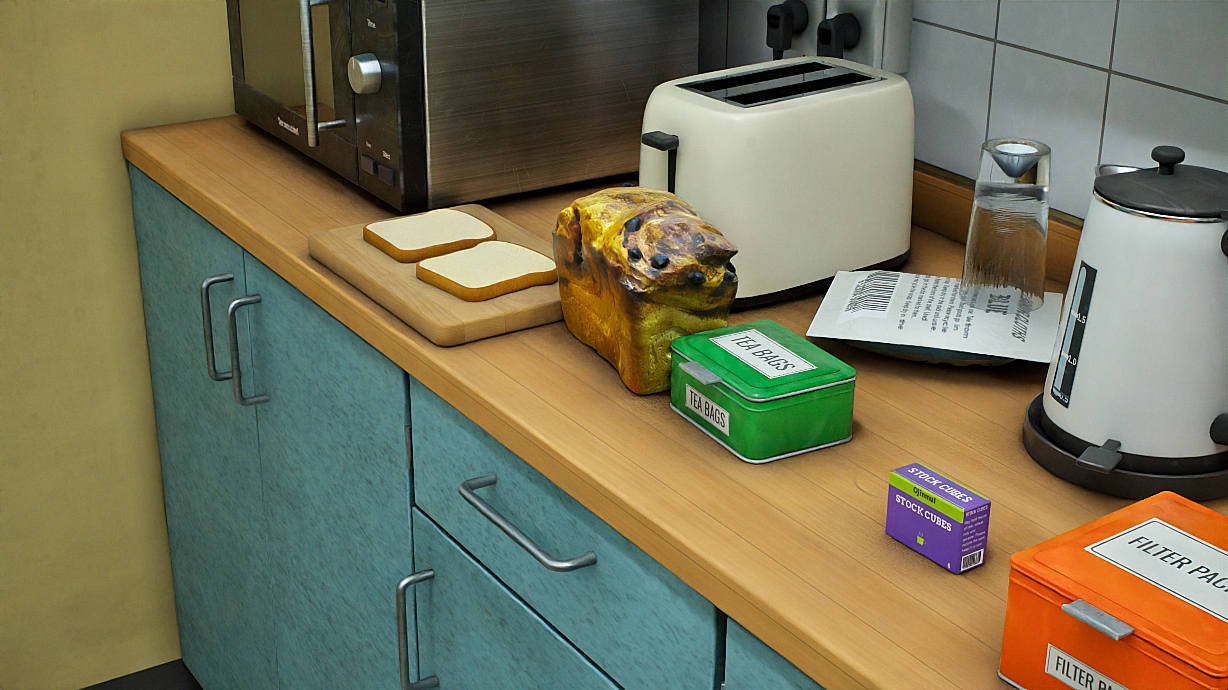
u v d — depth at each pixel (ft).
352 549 5.870
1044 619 3.299
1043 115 5.502
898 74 6.046
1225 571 3.280
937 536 3.833
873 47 5.892
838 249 5.391
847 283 5.239
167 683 8.204
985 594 3.736
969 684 3.416
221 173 6.591
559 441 4.430
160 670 8.158
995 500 4.142
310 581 6.316
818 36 5.953
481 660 5.130
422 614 5.452
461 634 5.218
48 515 7.581
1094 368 4.151
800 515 4.066
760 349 4.494
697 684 4.072
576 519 4.422
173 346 7.190
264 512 6.620
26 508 7.512
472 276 5.227
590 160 6.359
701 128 5.112
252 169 6.642
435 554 5.261
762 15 6.636
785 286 5.301
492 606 4.981
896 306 4.935
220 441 6.904
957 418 4.574
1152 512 3.502
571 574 4.511
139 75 7.146
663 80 6.419
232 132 7.129
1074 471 4.204
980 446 4.417
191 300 6.843
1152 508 3.518
